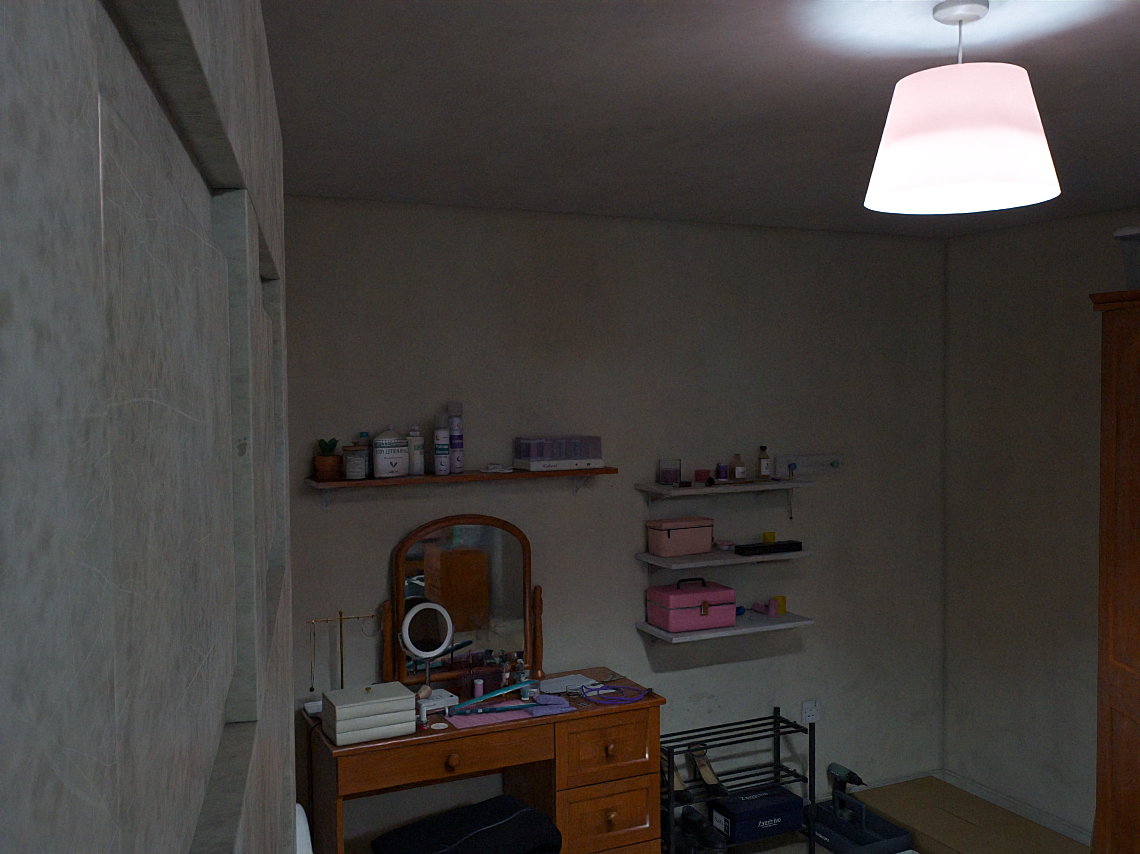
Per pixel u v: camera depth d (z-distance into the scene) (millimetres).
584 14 1737
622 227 3884
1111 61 2022
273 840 538
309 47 1894
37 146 105
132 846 182
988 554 4390
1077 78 2135
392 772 3105
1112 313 3129
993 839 3938
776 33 1841
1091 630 3955
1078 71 2086
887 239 4418
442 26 1789
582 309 3826
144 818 194
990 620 4389
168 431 235
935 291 4541
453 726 3218
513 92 2200
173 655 236
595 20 1766
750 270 4131
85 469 123
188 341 274
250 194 452
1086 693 3981
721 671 4137
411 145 2682
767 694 4235
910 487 4518
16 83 98
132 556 187
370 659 3535
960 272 4486
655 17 1754
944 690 4633
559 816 3344
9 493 93
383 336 3516
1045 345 4107
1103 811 3209
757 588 4197
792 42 1891
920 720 4588
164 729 221
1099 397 3898
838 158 2887
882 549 4464
